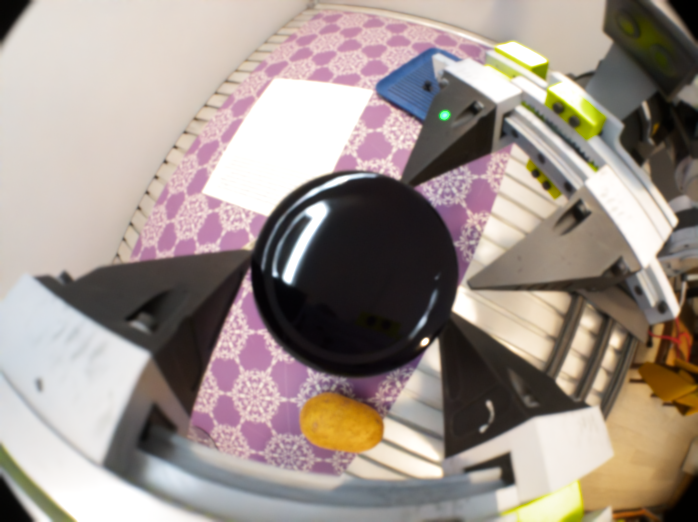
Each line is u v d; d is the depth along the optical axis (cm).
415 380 30.7
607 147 6.8
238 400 32.9
